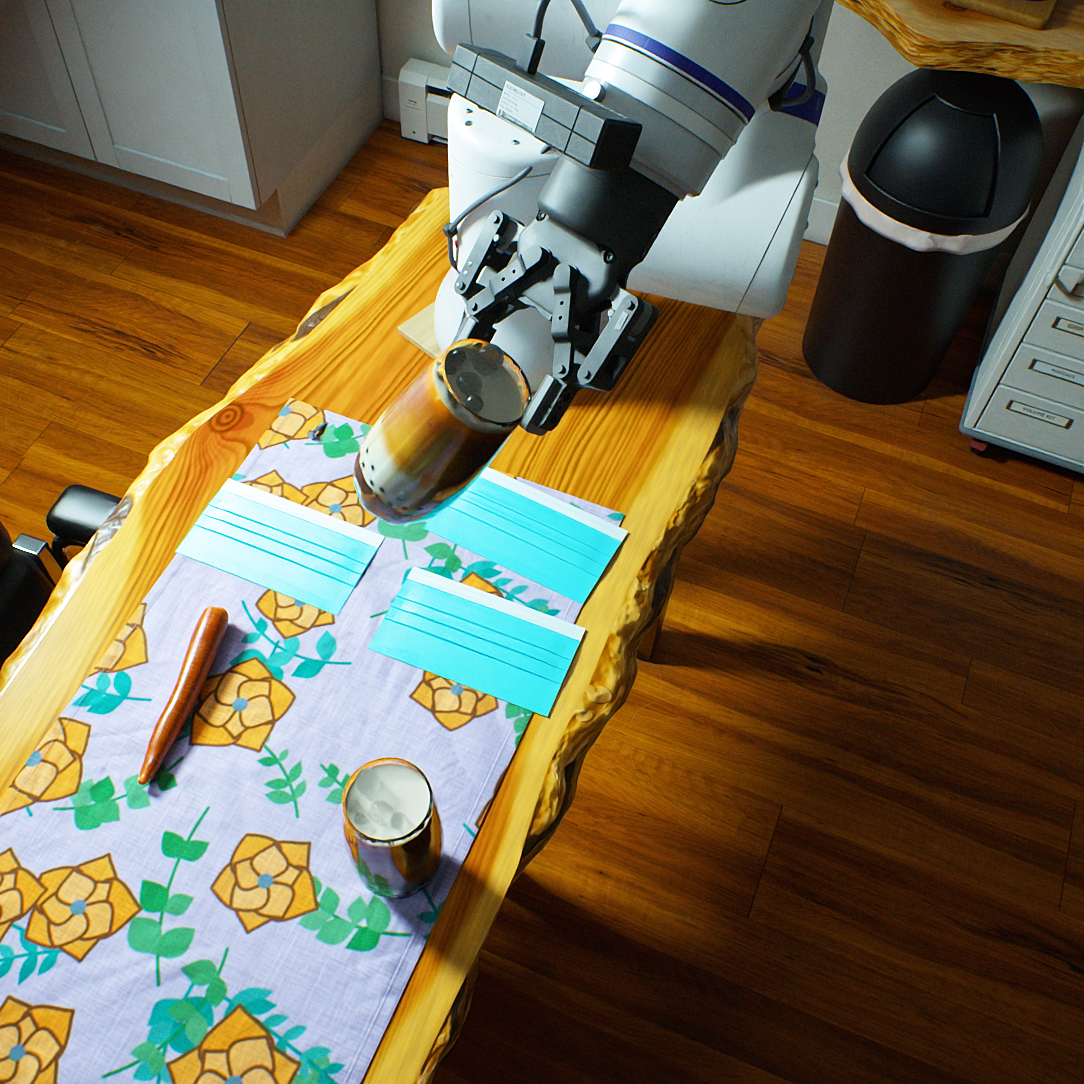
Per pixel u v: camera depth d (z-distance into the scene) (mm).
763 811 1767
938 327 2079
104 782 957
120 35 2107
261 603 1062
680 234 1017
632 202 659
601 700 1023
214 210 2502
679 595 1987
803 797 1782
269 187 2341
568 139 583
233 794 955
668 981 1616
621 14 644
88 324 2313
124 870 915
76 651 1028
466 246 1107
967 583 2022
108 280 2388
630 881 1697
